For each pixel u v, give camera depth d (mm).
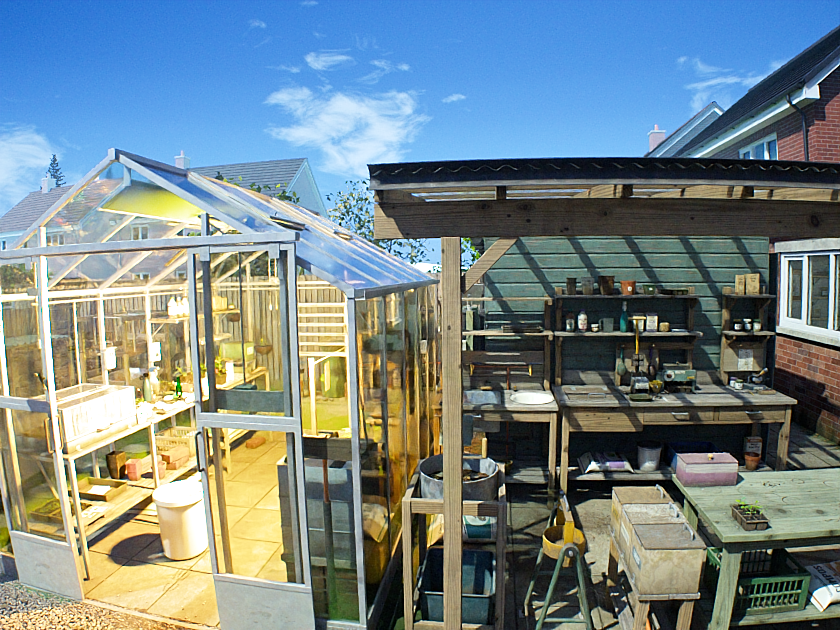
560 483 3659
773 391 3492
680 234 1767
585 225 1818
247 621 2273
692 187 2182
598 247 4028
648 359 3928
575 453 4181
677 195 2381
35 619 2237
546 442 4133
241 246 2118
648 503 2252
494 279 4178
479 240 4182
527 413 3642
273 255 2095
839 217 1661
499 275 4170
